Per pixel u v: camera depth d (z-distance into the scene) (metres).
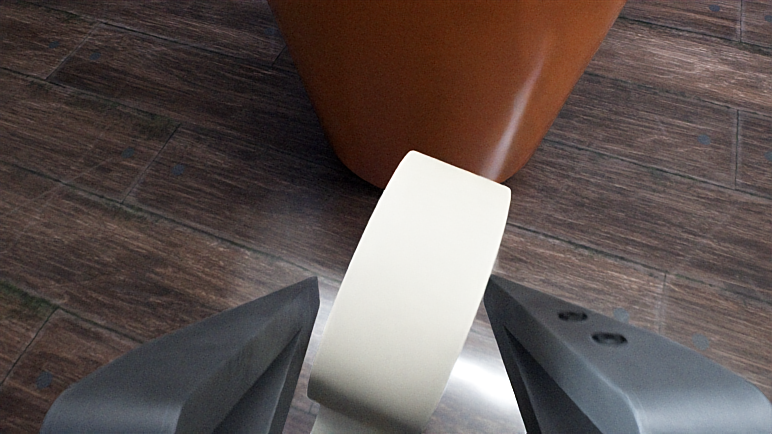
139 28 0.479
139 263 0.350
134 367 0.080
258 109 0.421
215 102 0.426
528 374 0.114
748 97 0.410
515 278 0.335
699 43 0.444
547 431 0.103
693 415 0.066
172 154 0.399
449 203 0.130
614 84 0.422
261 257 0.350
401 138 0.289
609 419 0.074
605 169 0.378
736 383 0.070
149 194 0.380
